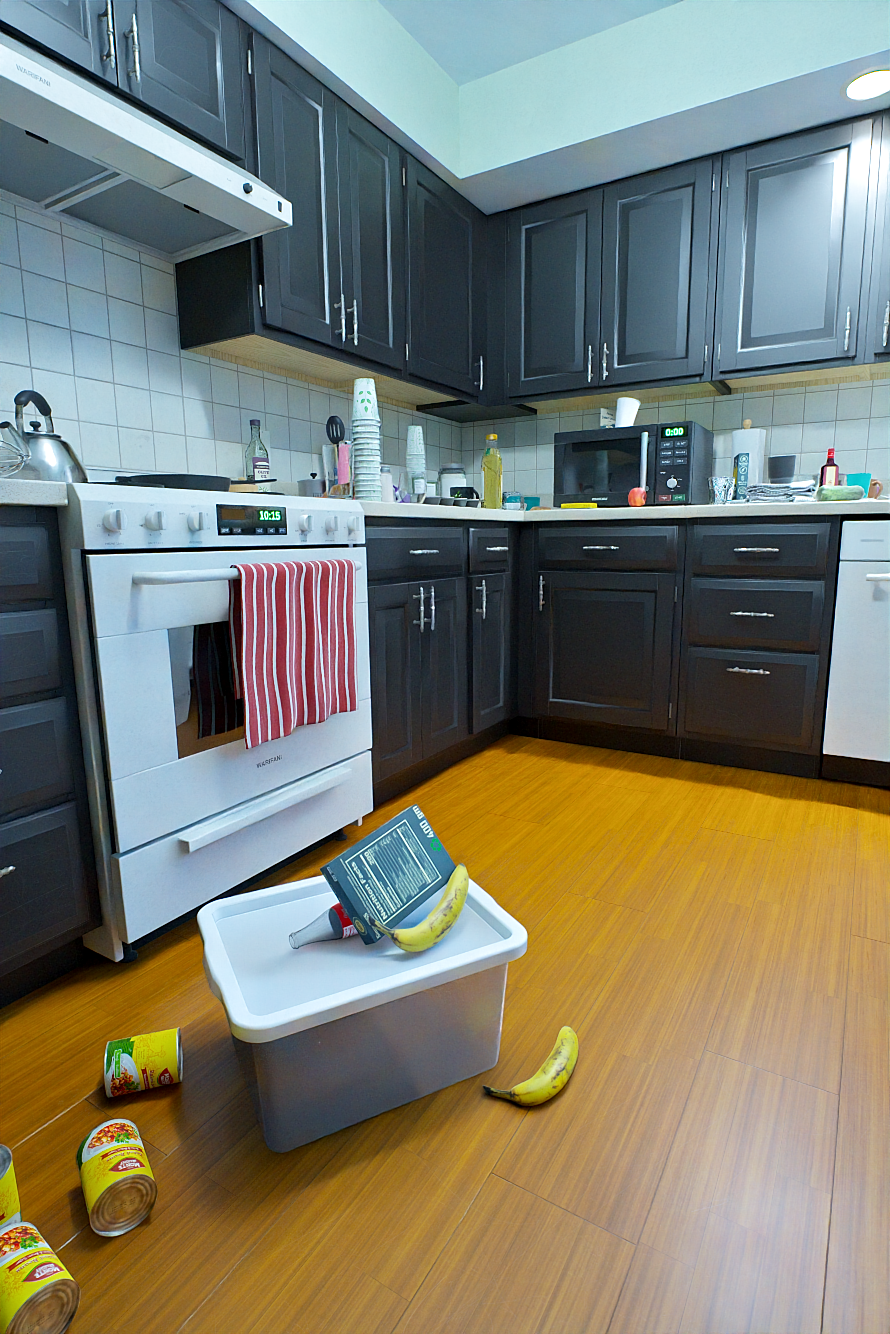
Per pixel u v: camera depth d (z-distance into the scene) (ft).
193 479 5.682
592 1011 3.996
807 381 8.627
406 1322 2.395
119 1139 2.867
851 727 7.225
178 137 4.989
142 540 4.099
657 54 7.125
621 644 8.345
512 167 8.191
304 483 7.709
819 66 6.444
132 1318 2.409
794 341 7.766
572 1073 3.530
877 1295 2.450
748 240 7.832
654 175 8.196
